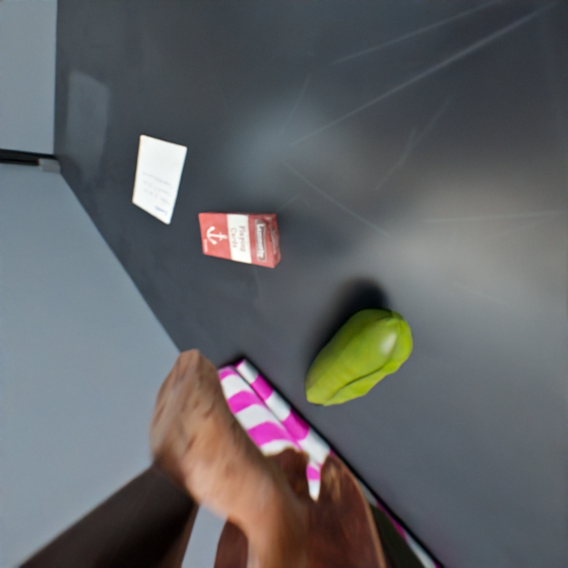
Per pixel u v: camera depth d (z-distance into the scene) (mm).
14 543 152
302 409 187
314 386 140
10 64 365
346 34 114
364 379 110
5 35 336
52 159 523
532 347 94
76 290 318
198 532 194
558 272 86
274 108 147
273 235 157
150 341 310
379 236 123
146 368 279
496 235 94
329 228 140
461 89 92
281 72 139
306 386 152
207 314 250
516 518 110
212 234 188
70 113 402
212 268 226
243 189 179
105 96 300
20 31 341
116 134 302
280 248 167
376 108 112
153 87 227
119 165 316
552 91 79
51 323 269
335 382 124
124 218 344
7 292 274
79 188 461
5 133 444
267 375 206
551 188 83
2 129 435
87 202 446
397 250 119
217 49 167
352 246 133
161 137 236
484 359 105
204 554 186
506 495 111
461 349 110
